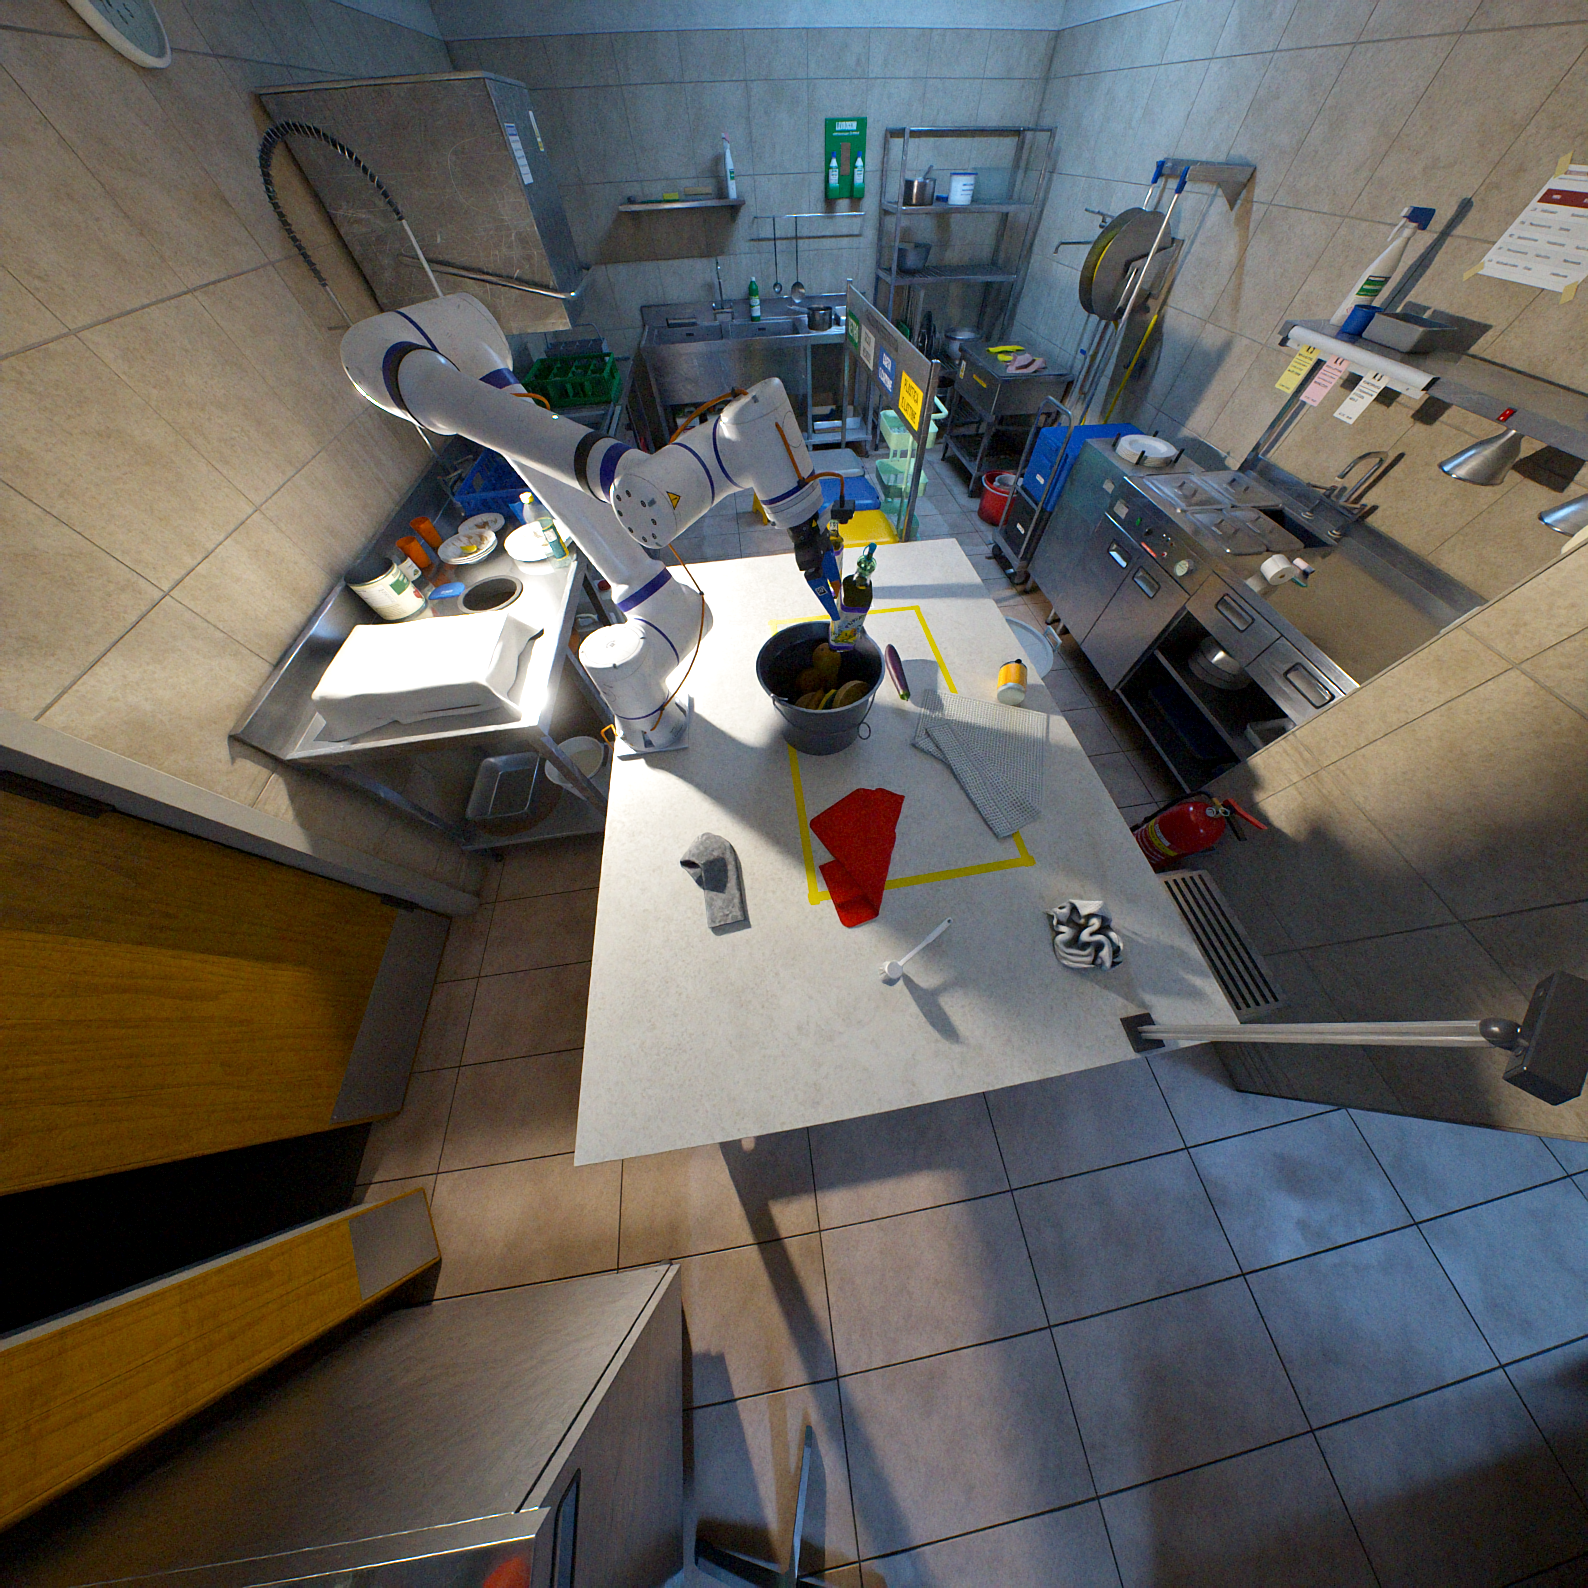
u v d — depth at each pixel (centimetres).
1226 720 168.2
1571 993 32.9
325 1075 119.7
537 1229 125.7
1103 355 262.0
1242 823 128.6
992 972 85.1
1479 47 114.2
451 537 162.4
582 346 279.7
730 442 59.2
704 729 118.8
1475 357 126.2
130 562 88.0
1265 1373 107.3
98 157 87.7
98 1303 78.2
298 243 124.0
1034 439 338.3
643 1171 132.9
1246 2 162.9
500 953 168.5
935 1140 136.0
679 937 89.8
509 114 140.5
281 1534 52.4
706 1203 128.7
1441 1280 114.8
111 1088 81.0
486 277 158.8
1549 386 111.6
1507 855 78.2
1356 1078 106.5
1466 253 124.1
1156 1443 101.8
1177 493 179.2
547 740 126.9
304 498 127.3
